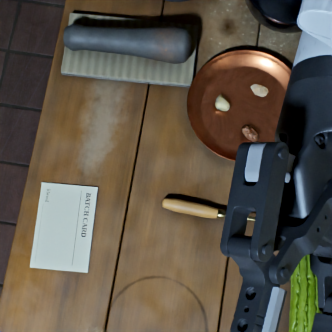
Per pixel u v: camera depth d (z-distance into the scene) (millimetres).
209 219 811
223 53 867
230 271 794
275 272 324
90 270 795
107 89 854
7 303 785
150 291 789
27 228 808
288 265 331
